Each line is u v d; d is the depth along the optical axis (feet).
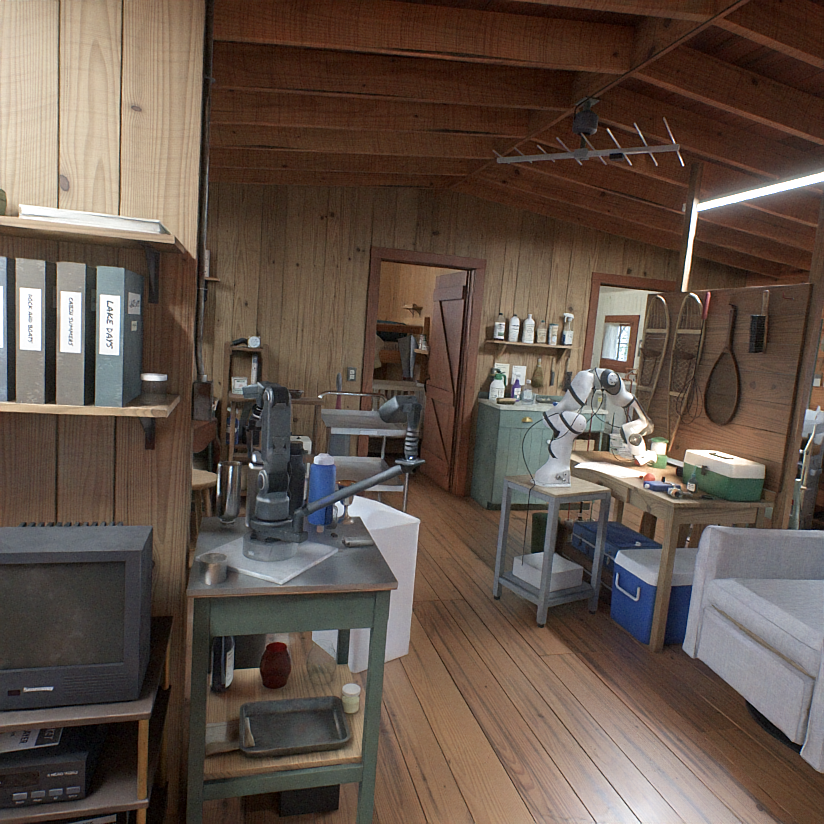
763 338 9.999
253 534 5.463
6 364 4.153
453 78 9.081
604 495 10.512
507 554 13.547
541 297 17.928
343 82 8.684
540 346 18.056
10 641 3.956
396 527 8.455
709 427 11.177
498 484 16.631
